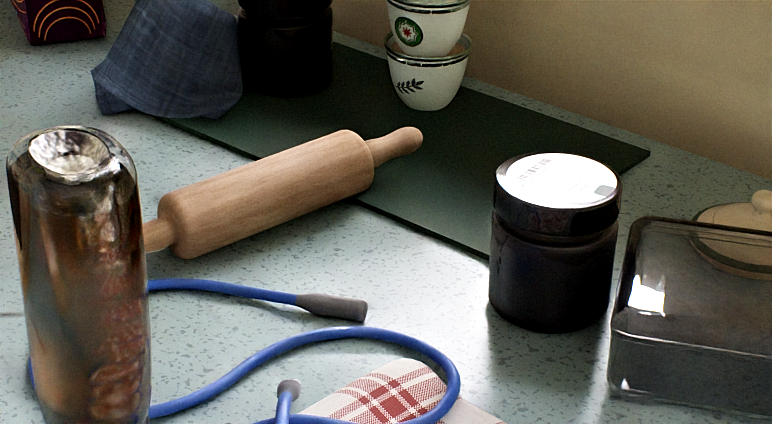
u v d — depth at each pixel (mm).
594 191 742
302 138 967
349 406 684
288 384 690
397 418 686
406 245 850
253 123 986
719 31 952
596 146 964
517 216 737
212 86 1015
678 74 986
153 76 1000
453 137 972
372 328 757
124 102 1012
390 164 935
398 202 888
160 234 807
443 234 853
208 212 812
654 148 973
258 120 991
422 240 856
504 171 761
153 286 795
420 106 1003
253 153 945
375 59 1092
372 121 993
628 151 958
